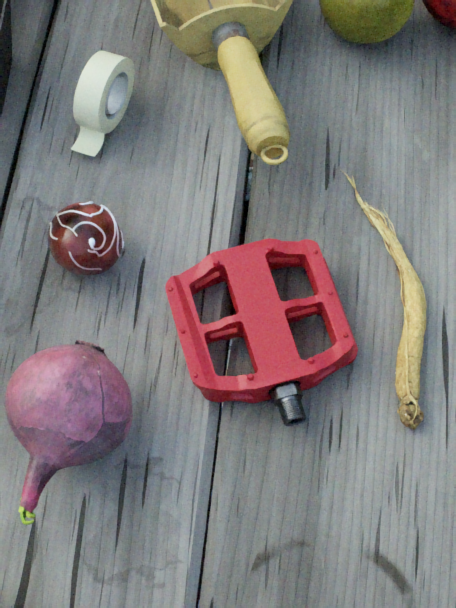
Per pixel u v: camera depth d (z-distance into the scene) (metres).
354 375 0.658
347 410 0.648
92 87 0.704
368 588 0.597
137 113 0.756
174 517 0.622
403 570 0.601
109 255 0.669
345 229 0.706
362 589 0.597
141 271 0.697
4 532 0.621
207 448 0.642
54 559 0.613
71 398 0.584
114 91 0.743
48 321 0.683
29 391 0.588
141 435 0.647
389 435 0.640
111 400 0.595
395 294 0.683
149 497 0.629
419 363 0.647
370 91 0.758
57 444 0.590
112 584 0.605
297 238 0.705
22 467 0.639
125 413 0.605
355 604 0.593
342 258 0.696
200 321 0.679
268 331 0.646
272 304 0.654
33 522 0.623
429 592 0.594
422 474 0.627
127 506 0.627
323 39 0.780
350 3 0.724
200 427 0.646
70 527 0.622
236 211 0.718
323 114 0.748
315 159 0.732
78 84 0.707
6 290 0.695
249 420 0.648
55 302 0.689
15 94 0.770
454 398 0.648
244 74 0.696
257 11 0.728
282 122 0.673
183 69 0.772
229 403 0.655
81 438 0.589
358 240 0.702
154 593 0.602
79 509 0.626
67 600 0.601
